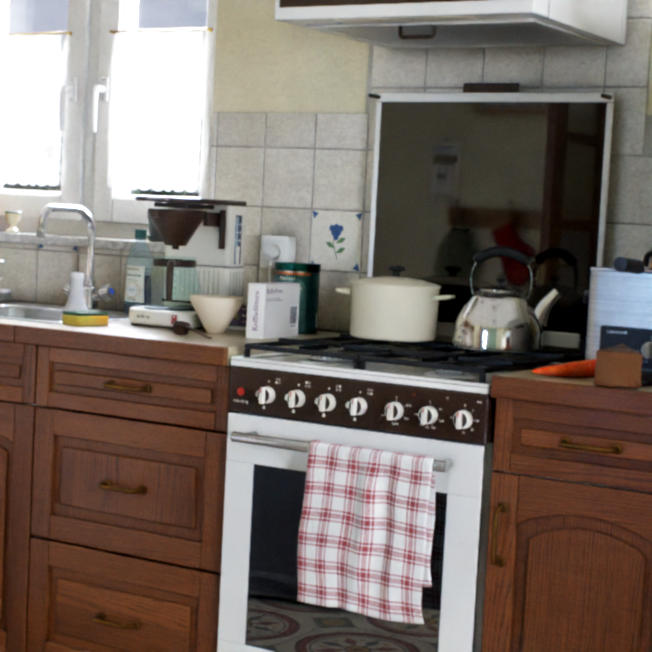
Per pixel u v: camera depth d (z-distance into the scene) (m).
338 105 3.730
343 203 3.726
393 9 3.068
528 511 2.856
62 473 3.462
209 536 3.247
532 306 3.270
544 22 3.034
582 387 2.762
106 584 3.416
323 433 3.065
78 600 3.449
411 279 3.400
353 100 3.707
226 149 3.904
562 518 2.833
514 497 2.871
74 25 4.303
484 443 2.883
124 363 3.353
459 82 3.550
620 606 2.770
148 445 3.326
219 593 3.239
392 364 3.258
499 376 2.851
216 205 3.697
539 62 3.444
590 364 2.898
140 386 3.335
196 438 3.257
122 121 4.207
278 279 3.618
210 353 3.195
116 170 4.255
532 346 3.232
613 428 2.763
